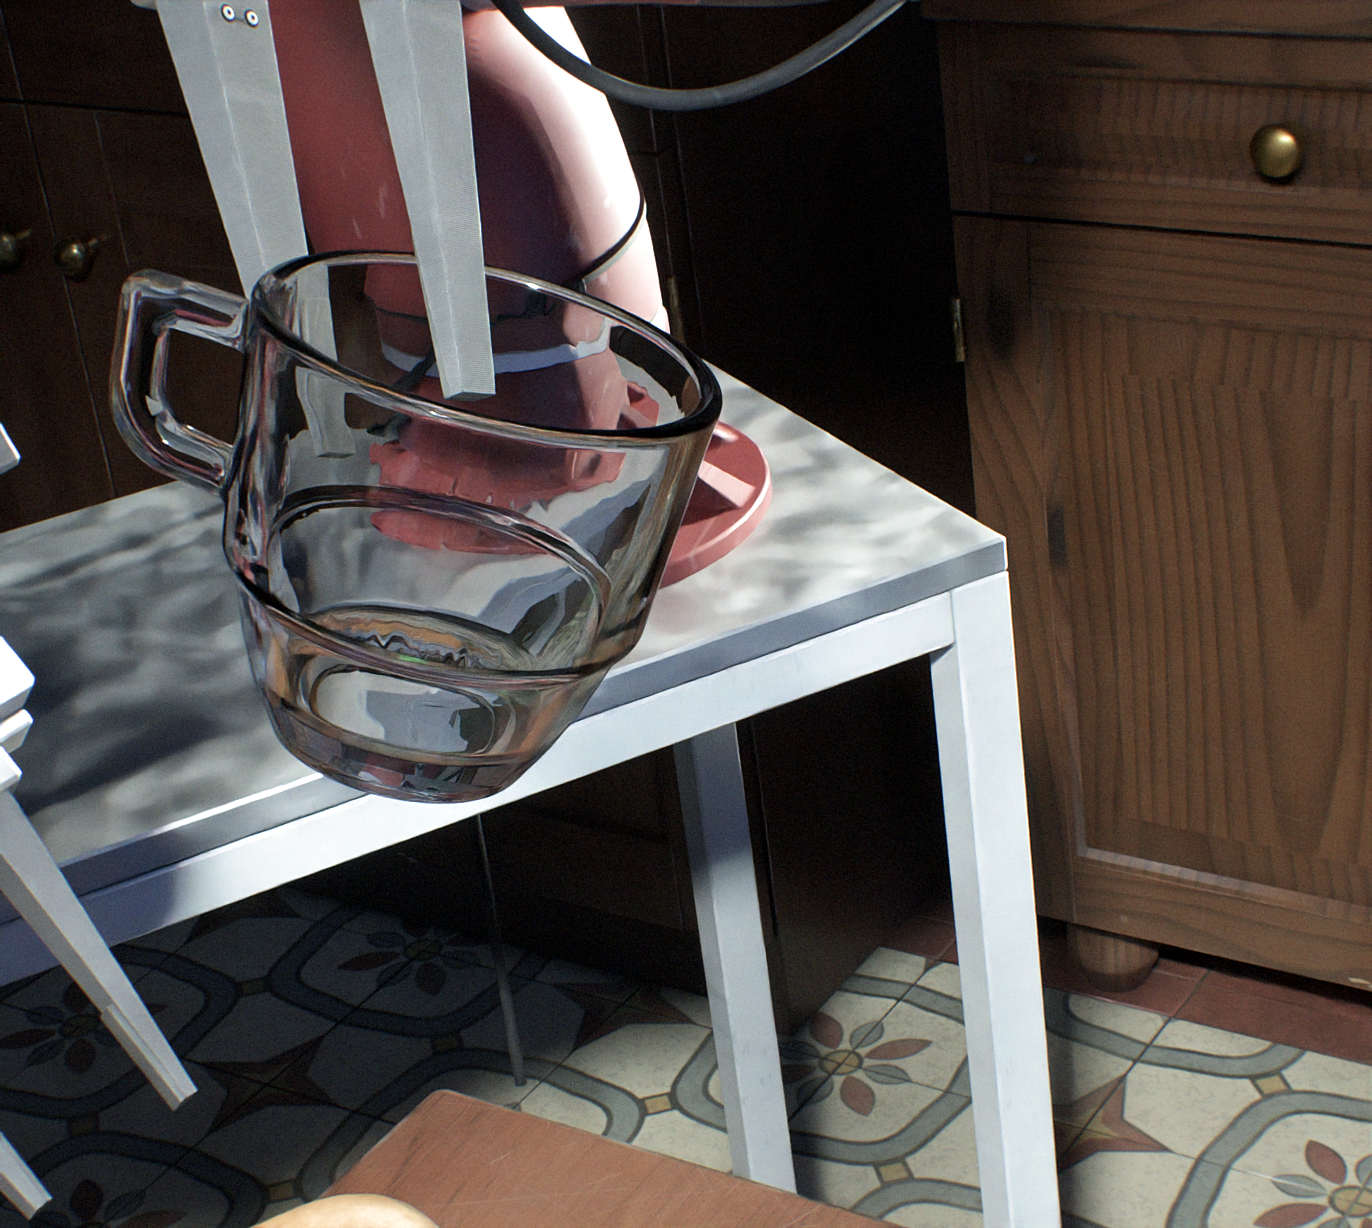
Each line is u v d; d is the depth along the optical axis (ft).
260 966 7.916
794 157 6.663
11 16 7.099
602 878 7.323
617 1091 7.199
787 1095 7.098
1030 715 6.854
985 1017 4.285
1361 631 6.263
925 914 7.740
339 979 7.809
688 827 5.158
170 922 3.577
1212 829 6.717
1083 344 6.336
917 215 7.187
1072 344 6.354
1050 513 6.570
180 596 4.110
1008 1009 4.271
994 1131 4.383
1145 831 6.837
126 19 6.893
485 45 3.673
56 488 7.811
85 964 2.514
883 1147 6.871
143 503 4.428
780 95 6.571
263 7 1.887
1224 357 6.162
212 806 3.553
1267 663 6.431
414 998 7.682
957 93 6.210
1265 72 5.806
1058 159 6.174
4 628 4.087
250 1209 6.959
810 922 7.292
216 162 1.845
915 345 7.283
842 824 7.353
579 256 3.853
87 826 3.548
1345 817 6.501
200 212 7.053
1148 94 5.991
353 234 3.819
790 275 6.729
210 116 1.846
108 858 3.501
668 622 3.848
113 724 3.782
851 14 6.775
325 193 3.799
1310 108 5.808
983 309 6.417
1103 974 7.252
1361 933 6.615
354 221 3.801
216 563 4.197
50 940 2.543
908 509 4.072
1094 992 7.328
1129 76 5.980
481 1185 2.812
